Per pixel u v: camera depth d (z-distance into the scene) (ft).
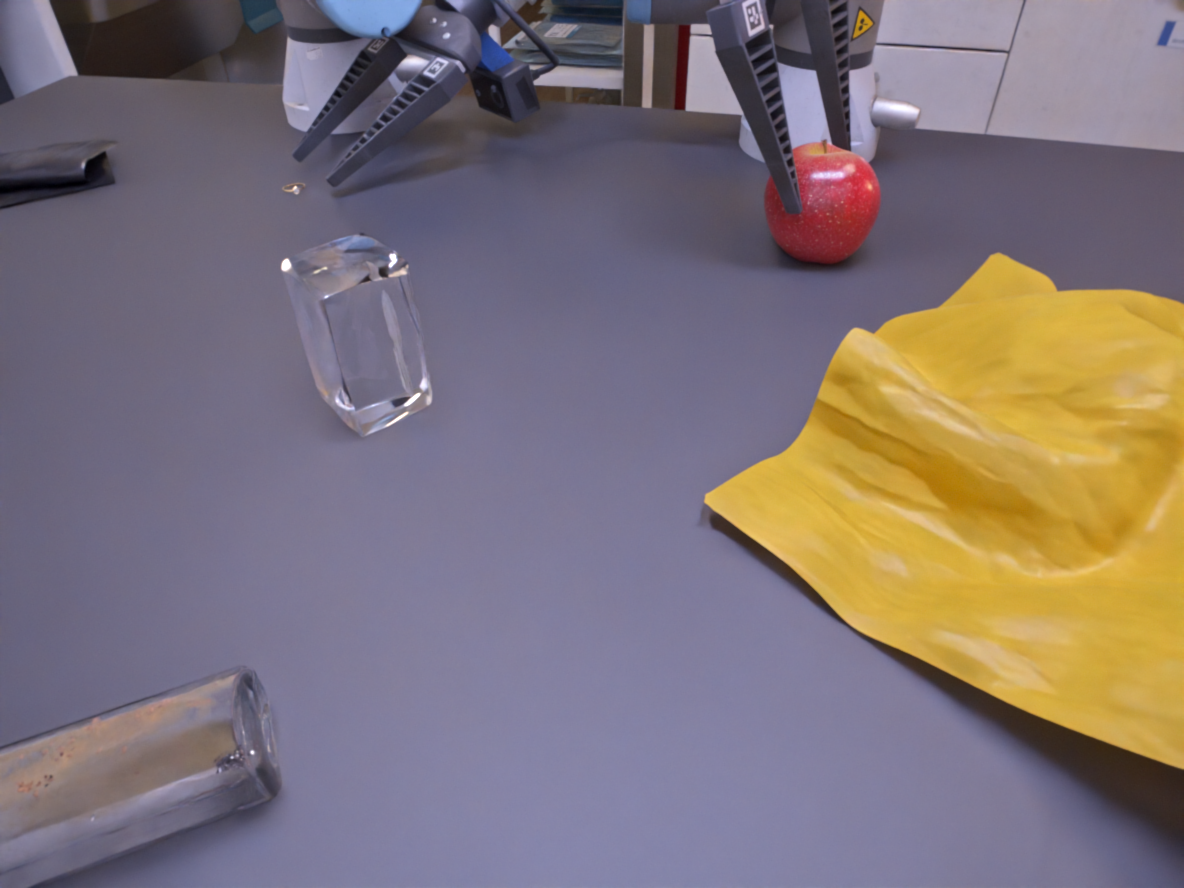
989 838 0.865
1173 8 3.607
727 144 2.448
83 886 0.830
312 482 1.309
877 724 0.972
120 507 1.267
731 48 1.485
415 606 1.115
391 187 2.218
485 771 0.931
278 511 1.258
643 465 1.335
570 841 0.869
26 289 1.808
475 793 0.911
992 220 2.038
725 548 1.193
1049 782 0.912
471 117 2.653
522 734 0.967
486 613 1.105
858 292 1.762
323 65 2.448
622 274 1.829
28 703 0.998
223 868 0.846
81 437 1.401
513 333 1.644
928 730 0.965
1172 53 3.726
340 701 1.002
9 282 1.835
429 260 1.888
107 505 1.270
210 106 2.785
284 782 0.921
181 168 2.349
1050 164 2.328
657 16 2.122
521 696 1.006
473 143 2.469
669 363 1.559
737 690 1.011
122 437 1.400
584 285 1.792
